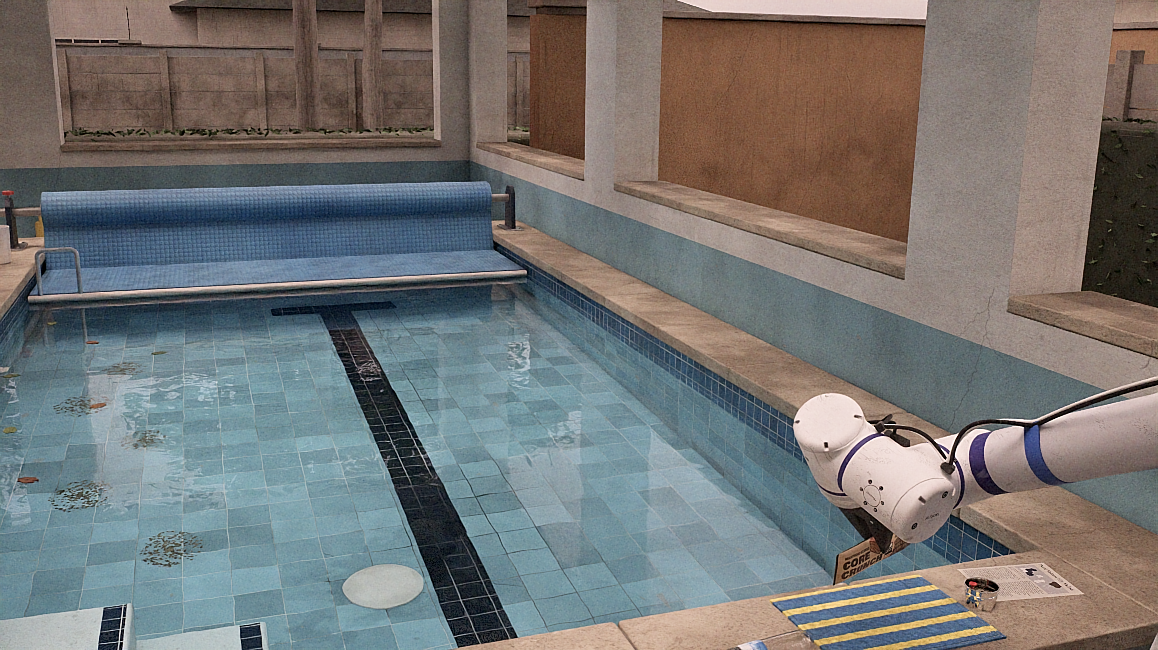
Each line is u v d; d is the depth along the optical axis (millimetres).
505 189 6678
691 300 4213
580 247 5416
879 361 3050
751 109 8060
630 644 1733
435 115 7530
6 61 6432
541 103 7500
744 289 3791
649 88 4876
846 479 1467
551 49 7438
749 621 1805
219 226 5500
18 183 6601
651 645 1726
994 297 2585
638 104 4876
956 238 2702
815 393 3078
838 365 3252
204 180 6961
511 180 6536
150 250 5384
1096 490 2321
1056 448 1344
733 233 3841
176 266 5355
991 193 2571
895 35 8331
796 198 8360
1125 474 2243
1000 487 1436
